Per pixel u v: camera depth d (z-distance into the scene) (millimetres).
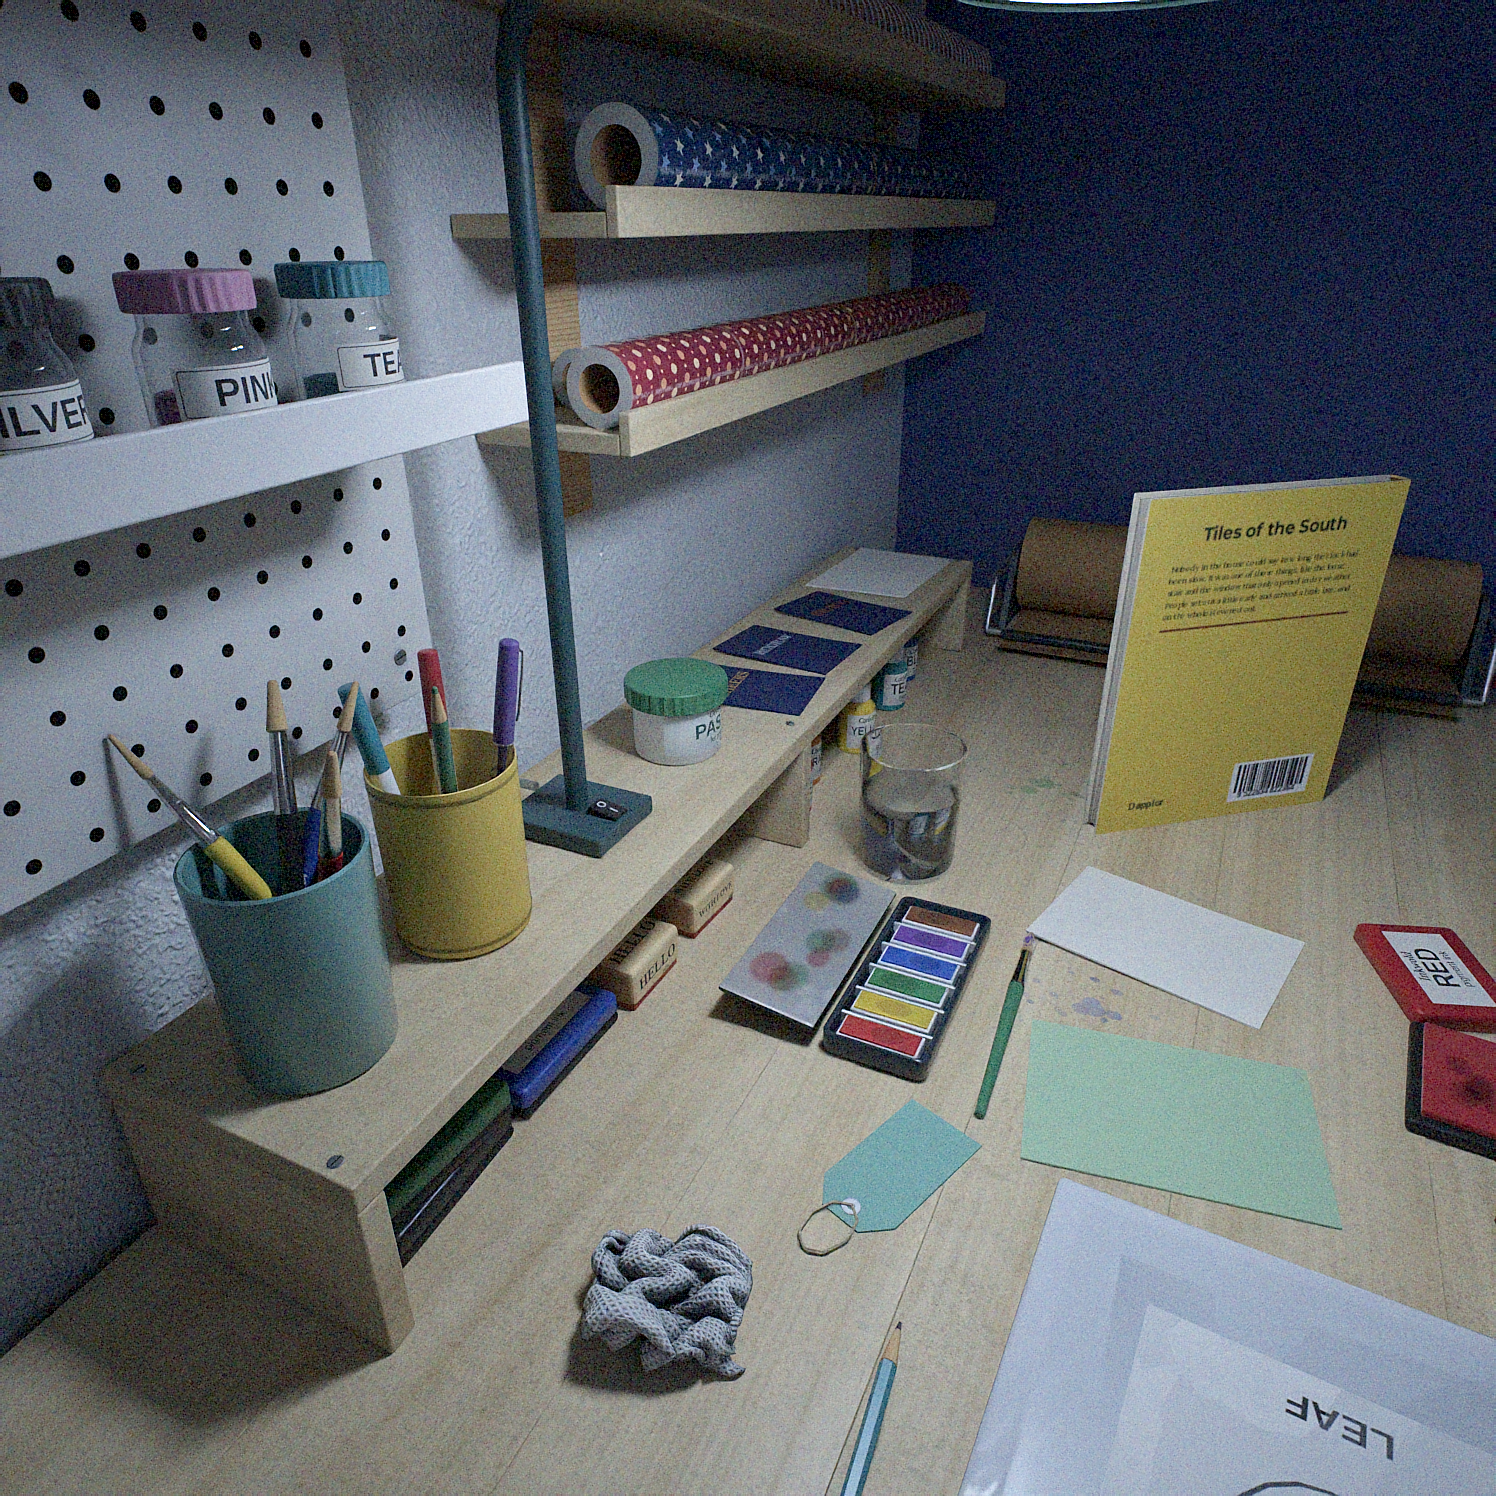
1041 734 969
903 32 830
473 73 567
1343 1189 515
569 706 597
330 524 490
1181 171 1100
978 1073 586
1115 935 693
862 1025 602
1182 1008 633
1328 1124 552
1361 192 1043
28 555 371
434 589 617
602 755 719
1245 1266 467
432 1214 491
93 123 363
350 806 589
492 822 497
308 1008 421
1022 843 801
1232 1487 386
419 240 555
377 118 516
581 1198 513
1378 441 1122
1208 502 705
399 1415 421
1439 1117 541
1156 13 1056
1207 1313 447
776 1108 564
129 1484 398
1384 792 868
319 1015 425
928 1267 478
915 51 845
